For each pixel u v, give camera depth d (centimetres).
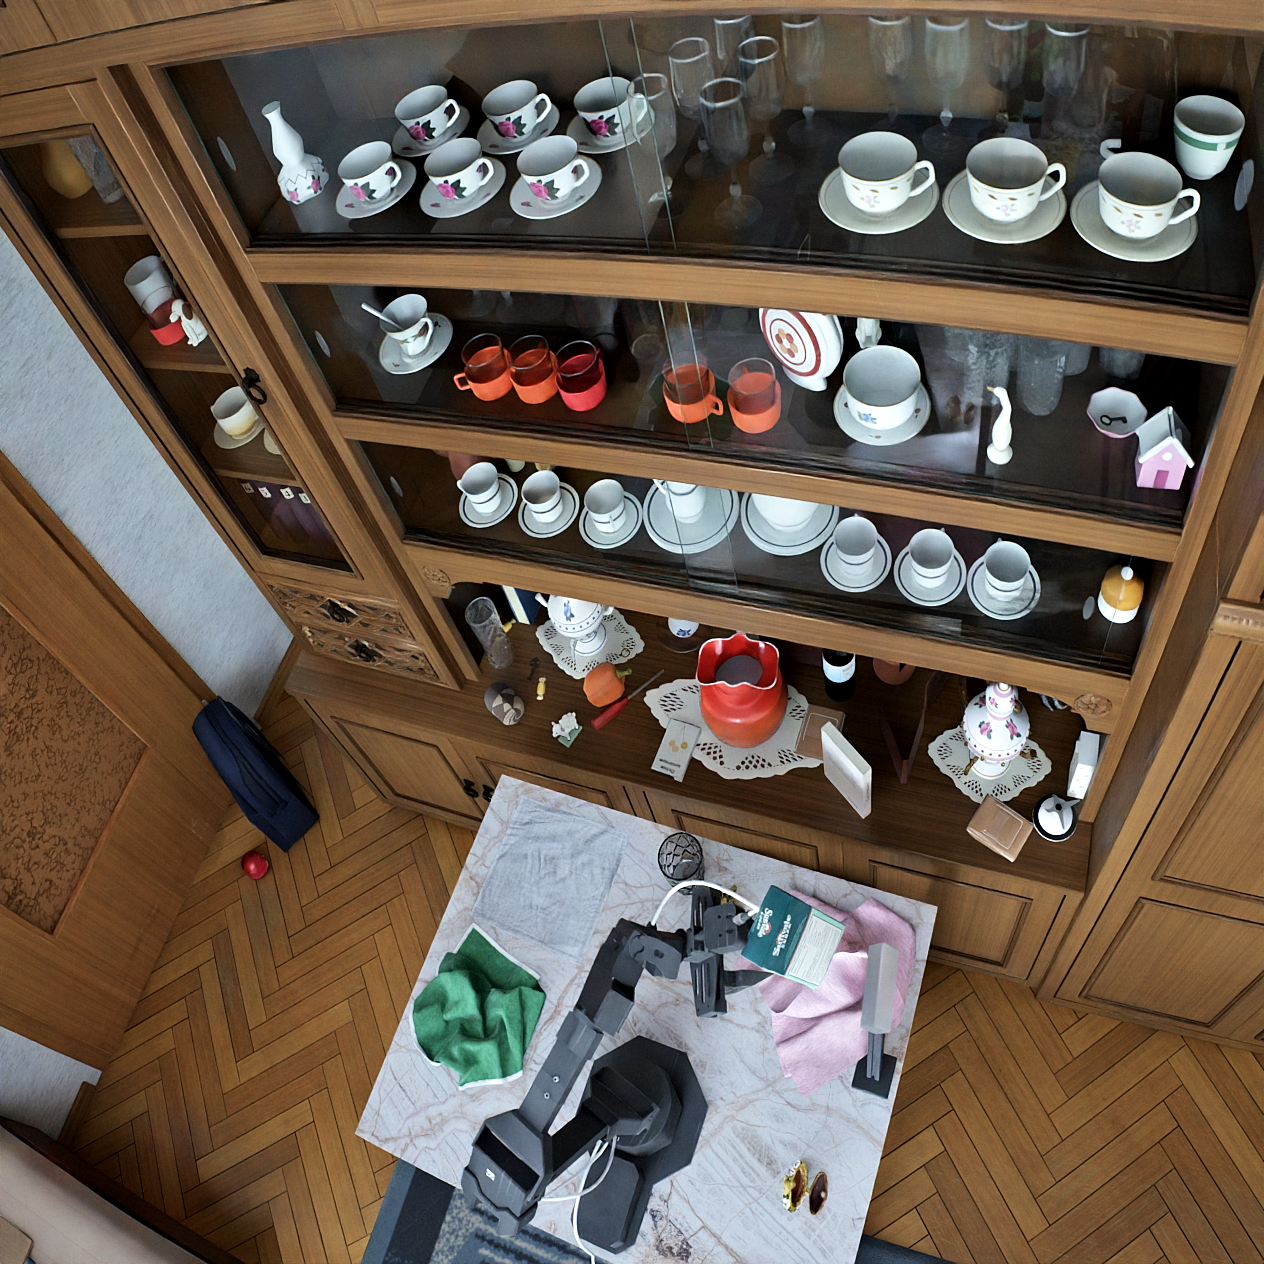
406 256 123.5
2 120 122.2
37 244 142.4
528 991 162.8
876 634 152.1
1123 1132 199.0
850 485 128.3
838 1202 138.1
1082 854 170.5
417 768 242.2
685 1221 141.3
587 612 204.2
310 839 282.8
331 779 292.0
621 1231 137.7
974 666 149.2
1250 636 98.6
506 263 118.7
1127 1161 195.7
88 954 246.5
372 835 279.2
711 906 123.0
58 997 237.8
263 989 261.3
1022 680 148.1
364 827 281.1
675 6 85.6
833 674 189.1
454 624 205.4
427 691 220.6
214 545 276.8
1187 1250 183.7
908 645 151.3
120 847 253.8
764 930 121.4
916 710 192.5
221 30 95.0
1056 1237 191.7
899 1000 150.4
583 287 117.6
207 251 130.6
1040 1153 201.1
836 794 187.4
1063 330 97.7
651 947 117.1
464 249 120.0
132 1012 263.9
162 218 128.2
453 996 164.9
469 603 212.7
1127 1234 188.4
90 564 234.3
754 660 198.9
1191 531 111.6
